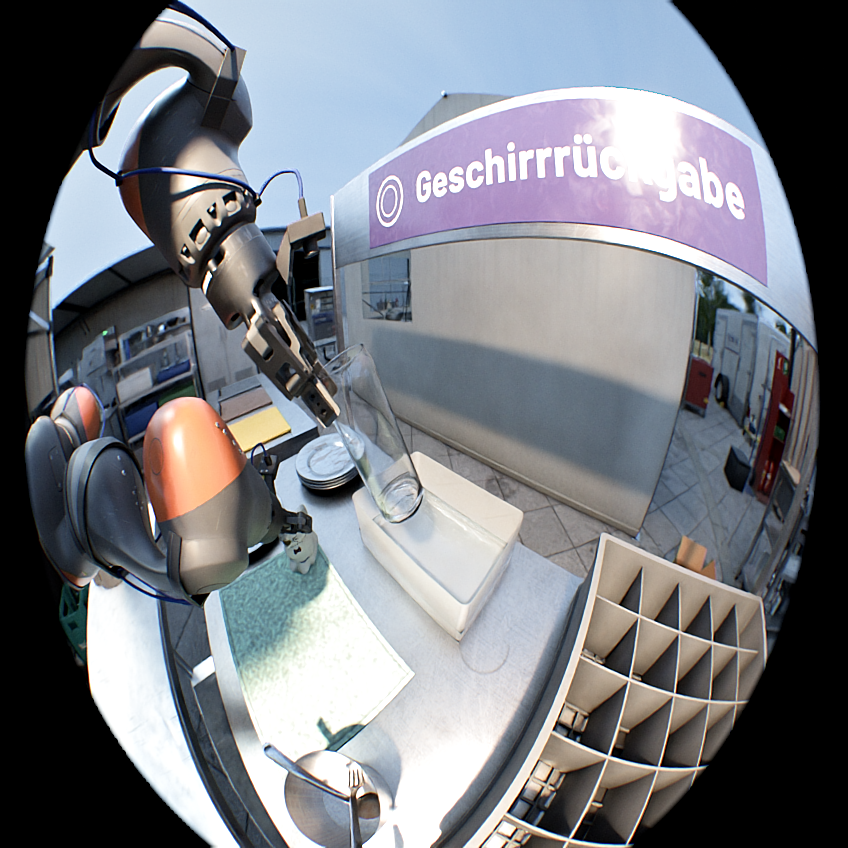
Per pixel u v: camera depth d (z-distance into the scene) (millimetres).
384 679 304
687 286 796
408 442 2731
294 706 237
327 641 349
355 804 105
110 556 81
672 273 859
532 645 332
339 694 273
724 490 1227
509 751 185
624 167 194
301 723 217
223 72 66
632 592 274
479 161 353
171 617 762
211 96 72
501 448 2157
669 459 1987
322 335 5732
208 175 104
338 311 840
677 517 1313
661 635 175
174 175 84
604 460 1474
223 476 184
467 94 1433
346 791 144
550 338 1614
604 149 205
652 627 189
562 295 1469
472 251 1900
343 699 267
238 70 77
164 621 249
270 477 370
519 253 1620
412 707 269
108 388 1931
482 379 2144
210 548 154
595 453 1519
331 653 331
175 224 102
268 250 176
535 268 1564
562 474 1758
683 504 1391
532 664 303
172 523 135
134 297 2245
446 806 135
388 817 109
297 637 343
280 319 191
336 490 712
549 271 1495
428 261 2253
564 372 1588
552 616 369
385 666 323
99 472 87
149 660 139
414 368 2743
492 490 2037
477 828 67
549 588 422
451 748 211
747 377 1825
